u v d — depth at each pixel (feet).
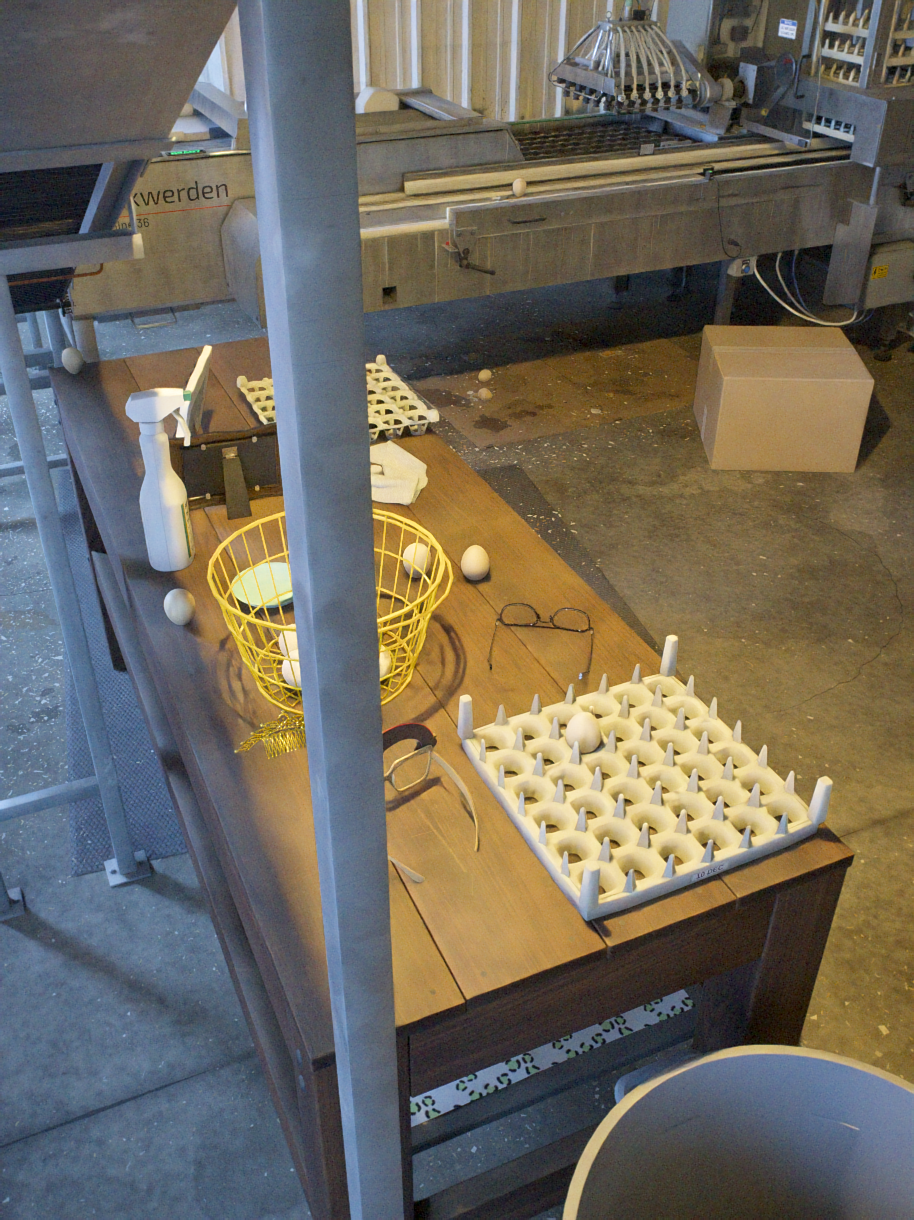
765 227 12.456
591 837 4.135
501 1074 4.833
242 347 8.337
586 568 10.457
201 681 5.020
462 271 11.236
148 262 11.238
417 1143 4.579
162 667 5.107
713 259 12.393
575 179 12.427
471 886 4.035
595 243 11.688
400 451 6.819
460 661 5.144
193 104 12.320
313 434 1.639
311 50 1.369
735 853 4.070
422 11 15.046
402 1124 3.879
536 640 5.279
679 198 11.775
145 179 10.829
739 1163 4.464
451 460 6.816
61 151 3.827
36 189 5.096
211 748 4.649
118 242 5.307
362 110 13.179
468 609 5.493
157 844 7.573
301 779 4.496
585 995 3.938
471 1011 3.705
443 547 5.978
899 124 11.734
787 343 12.293
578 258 11.697
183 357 8.173
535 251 11.452
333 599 1.805
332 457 1.671
